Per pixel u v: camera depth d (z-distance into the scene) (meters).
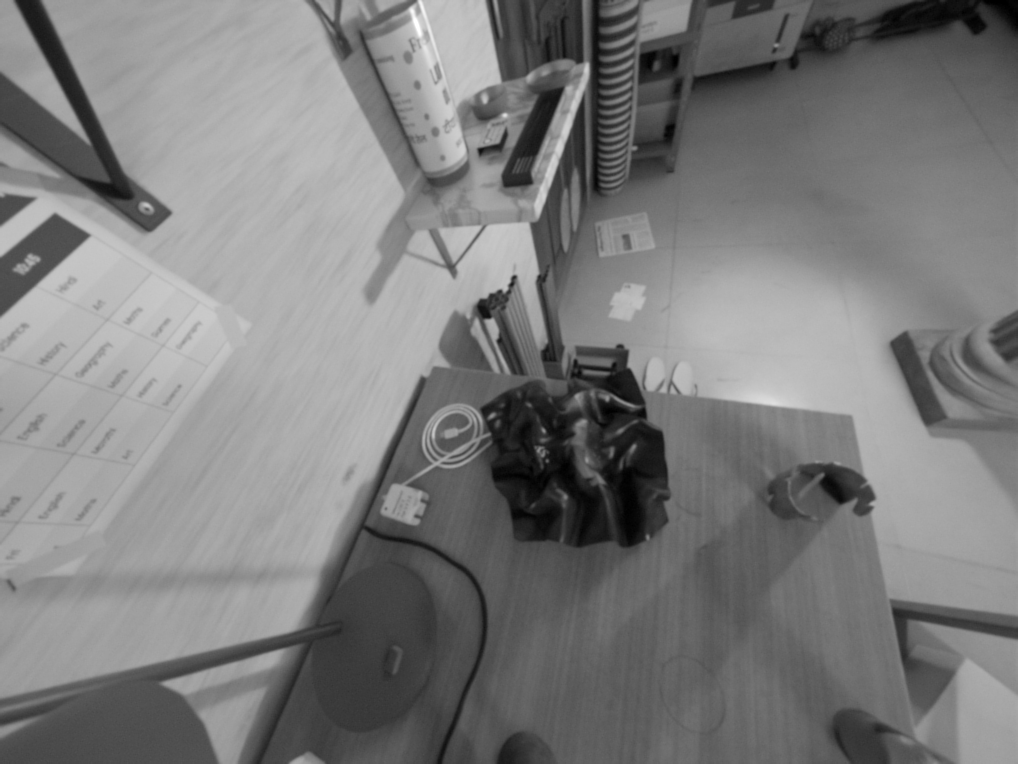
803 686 0.253
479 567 0.357
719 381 1.132
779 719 0.249
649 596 0.306
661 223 1.582
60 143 0.175
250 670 0.322
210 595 0.279
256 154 0.267
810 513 0.304
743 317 1.226
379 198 0.396
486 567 0.355
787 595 0.281
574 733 0.274
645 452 0.344
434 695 0.313
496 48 0.616
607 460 0.362
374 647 0.323
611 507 0.323
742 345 1.173
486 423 0.412
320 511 0.376
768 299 1.234
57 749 0.084
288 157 0.291
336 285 0.355
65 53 0.130
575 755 0.268
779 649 0.266
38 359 0.180
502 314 0.545
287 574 0.346
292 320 0.314
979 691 0.527
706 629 0.284
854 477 0.281
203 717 0.287
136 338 0.215
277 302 0.299
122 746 0.087
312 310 0.332
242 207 0.263
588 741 0.270
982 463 0.846
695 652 0.279
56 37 0.125
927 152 1.369
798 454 0.329
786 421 0.347
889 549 0.814
